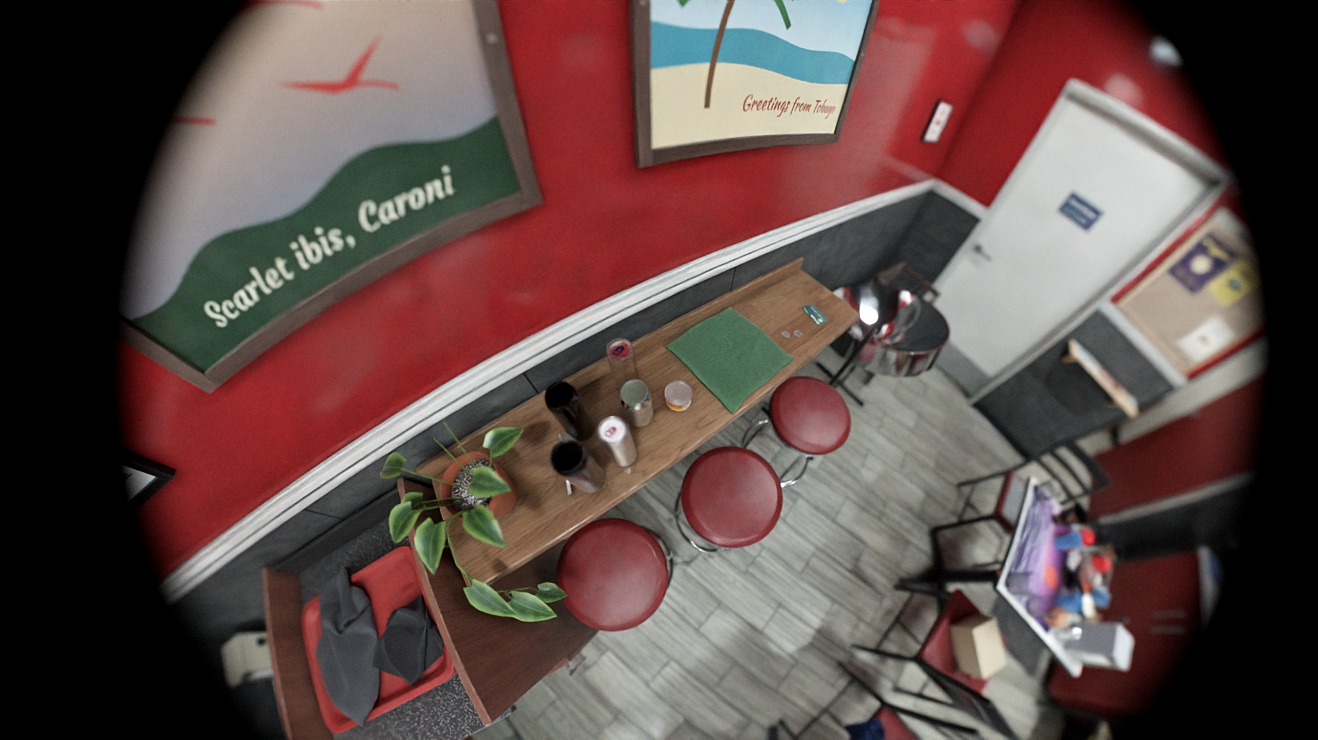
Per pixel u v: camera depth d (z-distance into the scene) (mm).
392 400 390
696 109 387
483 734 747
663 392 716
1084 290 1025
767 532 810
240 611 274
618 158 388
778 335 839
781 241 816
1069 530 710
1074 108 675
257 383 206
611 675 1008
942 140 1093
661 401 701
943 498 1521
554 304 509
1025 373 1475
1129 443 1279
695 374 743
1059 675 694
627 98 325
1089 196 817
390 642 336
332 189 179
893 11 392
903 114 729
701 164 484
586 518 540
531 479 575
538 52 225
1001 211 1262
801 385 1102
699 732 867
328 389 294
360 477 418
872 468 1652
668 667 1048
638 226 506
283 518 299
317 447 319
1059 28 501
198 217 90
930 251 1731
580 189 389
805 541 1413
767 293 943
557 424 652
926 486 1573
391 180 217
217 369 152
